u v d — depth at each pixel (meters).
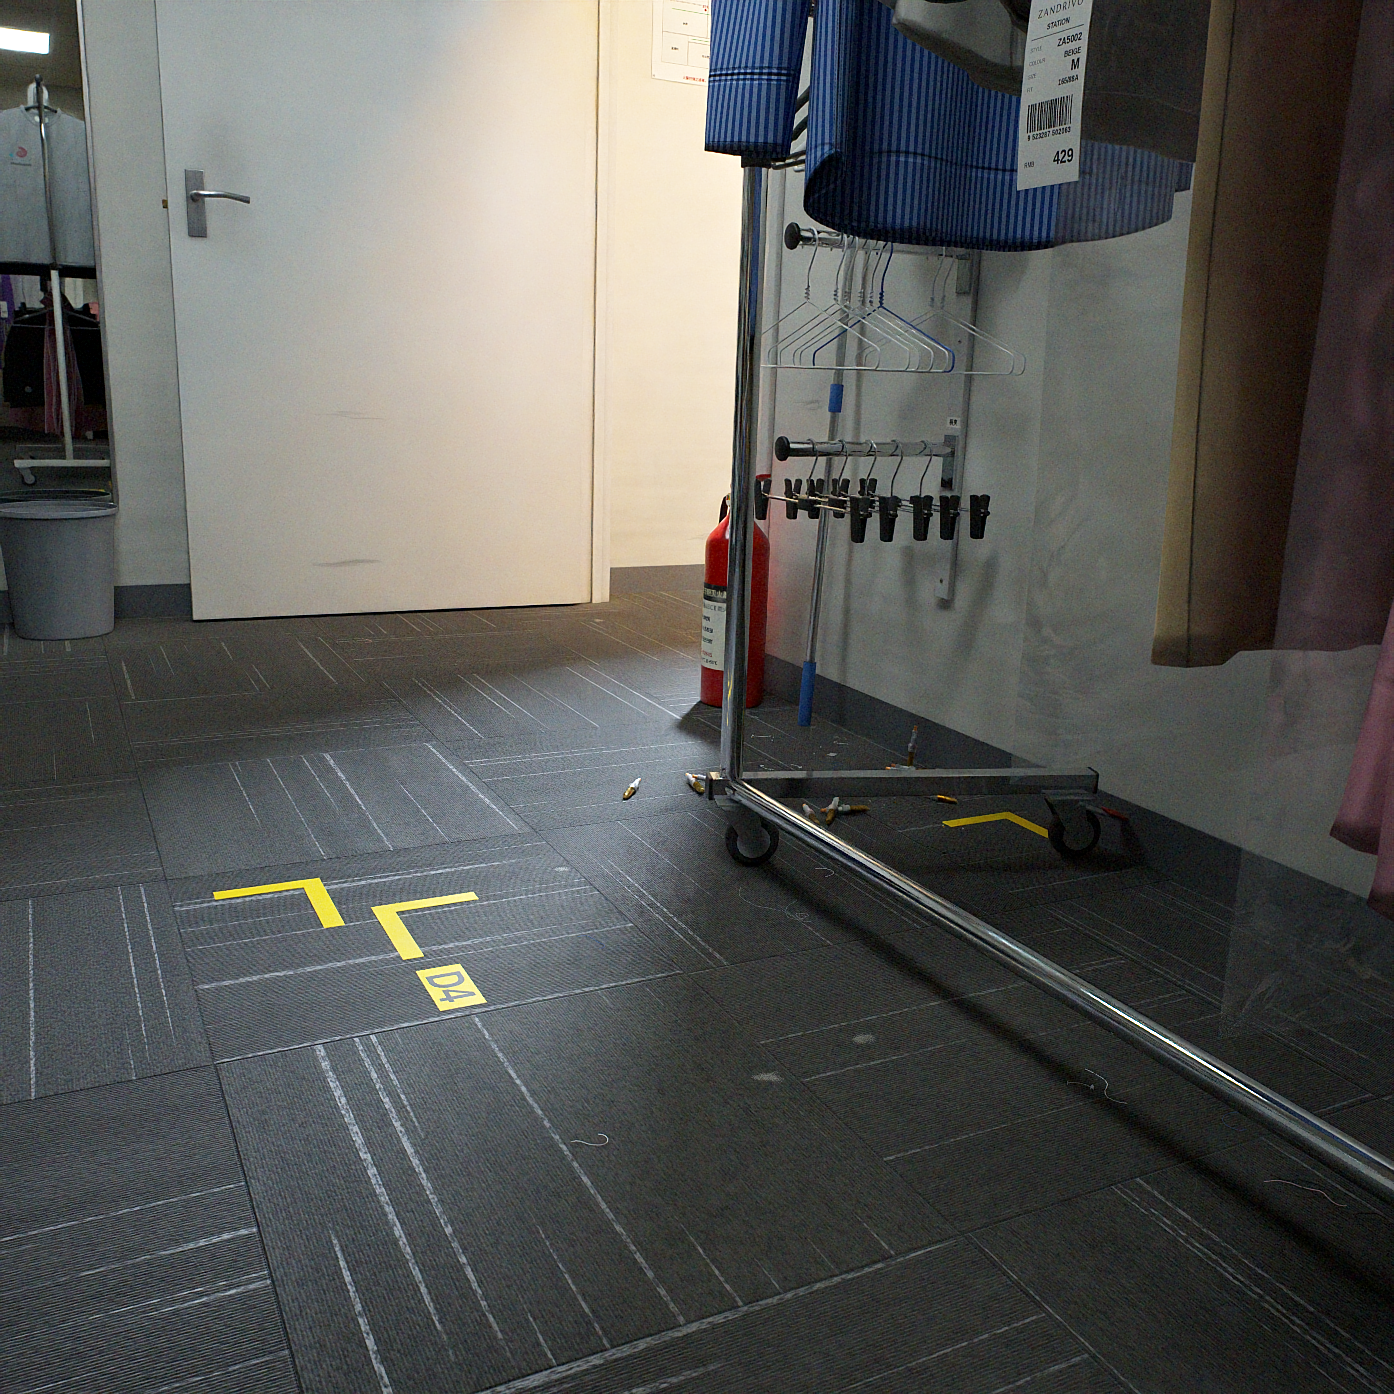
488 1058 1.269
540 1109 1.185
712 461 3.993
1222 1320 0.946
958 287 2.088
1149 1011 1.412
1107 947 1.570
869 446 2.058
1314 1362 0.908
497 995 1.397
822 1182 1.092
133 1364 0.869
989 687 2.127
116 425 3.231
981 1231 1.036
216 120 3.050
